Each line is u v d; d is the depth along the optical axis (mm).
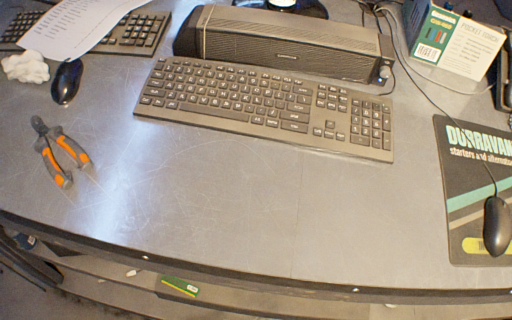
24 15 738
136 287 961
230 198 550
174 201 541
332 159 599
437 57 729
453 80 735
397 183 584
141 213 526
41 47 676
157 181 556
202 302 931
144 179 555
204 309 1298
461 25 642
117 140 588
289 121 616
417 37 710
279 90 645
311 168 587
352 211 553
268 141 608
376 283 494
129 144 586
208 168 574
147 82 638
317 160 596
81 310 1318
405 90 699
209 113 610
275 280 511
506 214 520
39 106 615
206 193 552
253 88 640
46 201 519
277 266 501
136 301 1286
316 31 642
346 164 596
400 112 666
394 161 607
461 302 589
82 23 713
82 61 681
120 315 1333
